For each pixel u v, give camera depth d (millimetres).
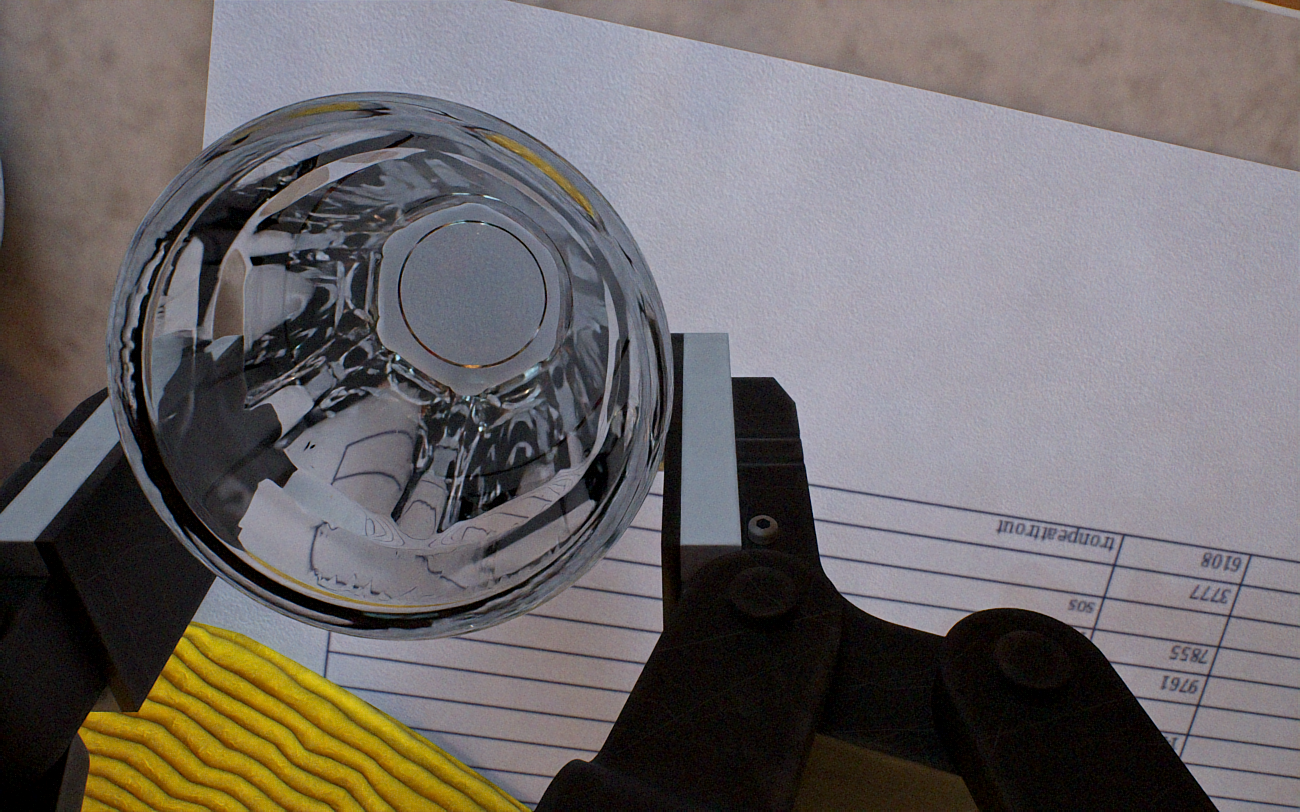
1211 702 170
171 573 96
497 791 162
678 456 87
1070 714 61
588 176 141
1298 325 154
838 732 66
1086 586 163
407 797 159
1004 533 159
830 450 154
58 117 134
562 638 158
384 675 157
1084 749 59
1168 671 168
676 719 62
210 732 150
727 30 138
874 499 156
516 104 137
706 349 102
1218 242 150
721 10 137
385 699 158
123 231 138
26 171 136
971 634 67
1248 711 171
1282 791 176
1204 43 143
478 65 136
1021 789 57
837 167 143
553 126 139
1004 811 57
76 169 136
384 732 156
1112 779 57
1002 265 148
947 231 146
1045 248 148
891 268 147
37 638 78
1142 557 162
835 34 139
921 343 150
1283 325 154
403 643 156
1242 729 172
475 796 160
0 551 79
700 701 63
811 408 152
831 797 70
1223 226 149
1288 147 148
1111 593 164
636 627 158
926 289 148
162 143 136
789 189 143
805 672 65
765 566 73
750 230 144
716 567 73
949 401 153
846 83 140
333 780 156
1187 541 162
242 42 133
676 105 139
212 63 133
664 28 137
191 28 133
